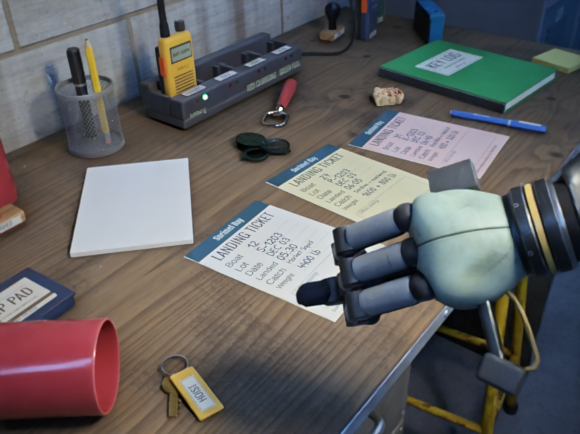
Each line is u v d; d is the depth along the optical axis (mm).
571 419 1569
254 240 741
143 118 1027
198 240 745
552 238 366
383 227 406
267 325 624
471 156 895
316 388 557
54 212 802
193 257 716
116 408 544
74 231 755
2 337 505
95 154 914
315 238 741
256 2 1278
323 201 807
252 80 1067
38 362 493
